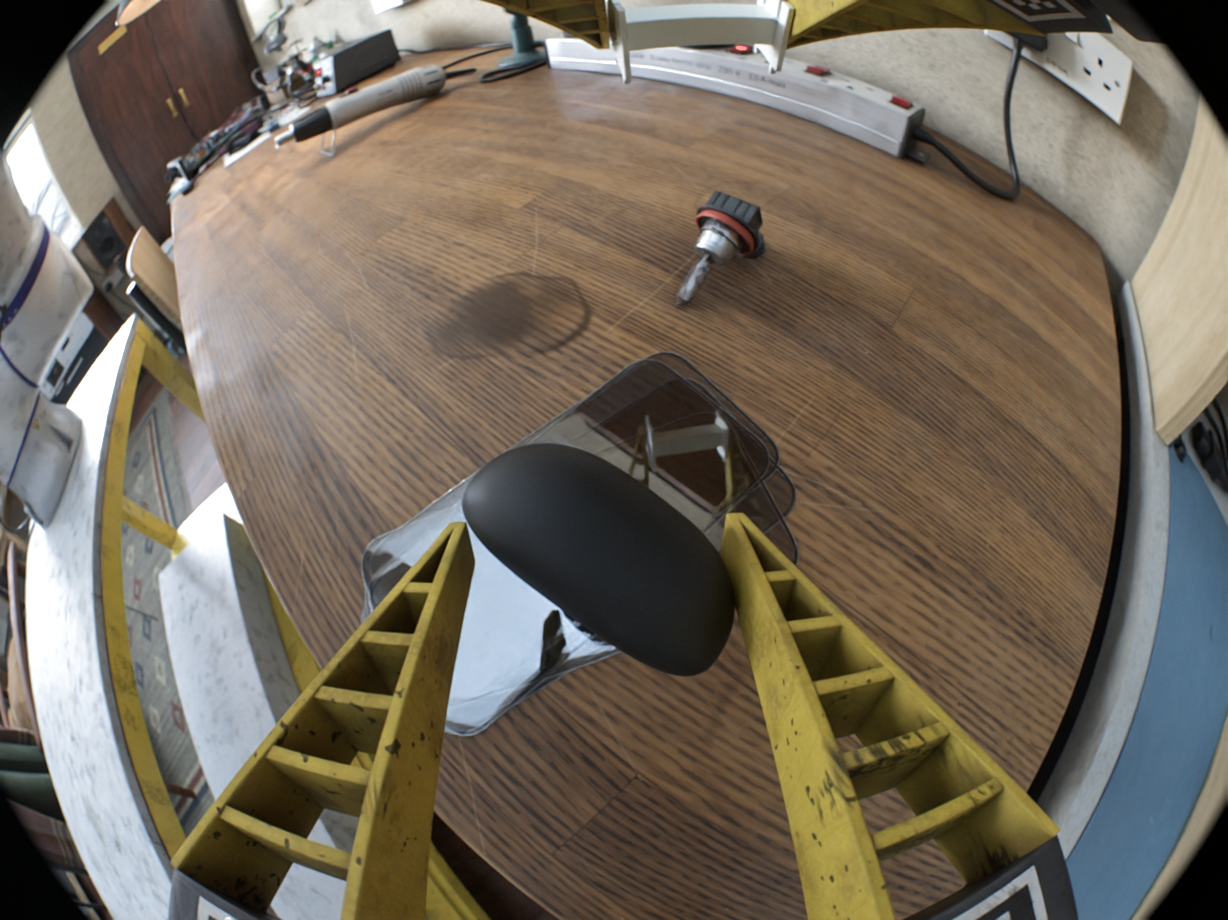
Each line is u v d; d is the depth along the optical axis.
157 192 1.113
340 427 0.191
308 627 0.151
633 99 0.330
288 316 0.237
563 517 0.087
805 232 0.223
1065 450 0.153
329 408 0.197
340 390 0.201
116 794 0.131
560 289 0.214
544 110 0.333
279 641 0.649
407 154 0.325
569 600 0.088
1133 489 0.158
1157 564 0.116
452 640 0.087
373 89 0.351
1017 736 0.106
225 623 0.575
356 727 0.063
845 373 0.180
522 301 0.212
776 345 0.189
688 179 0.253
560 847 0.113
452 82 0.440
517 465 0.092
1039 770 0.134
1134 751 0.077
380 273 0.240
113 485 0.320
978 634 0.128
